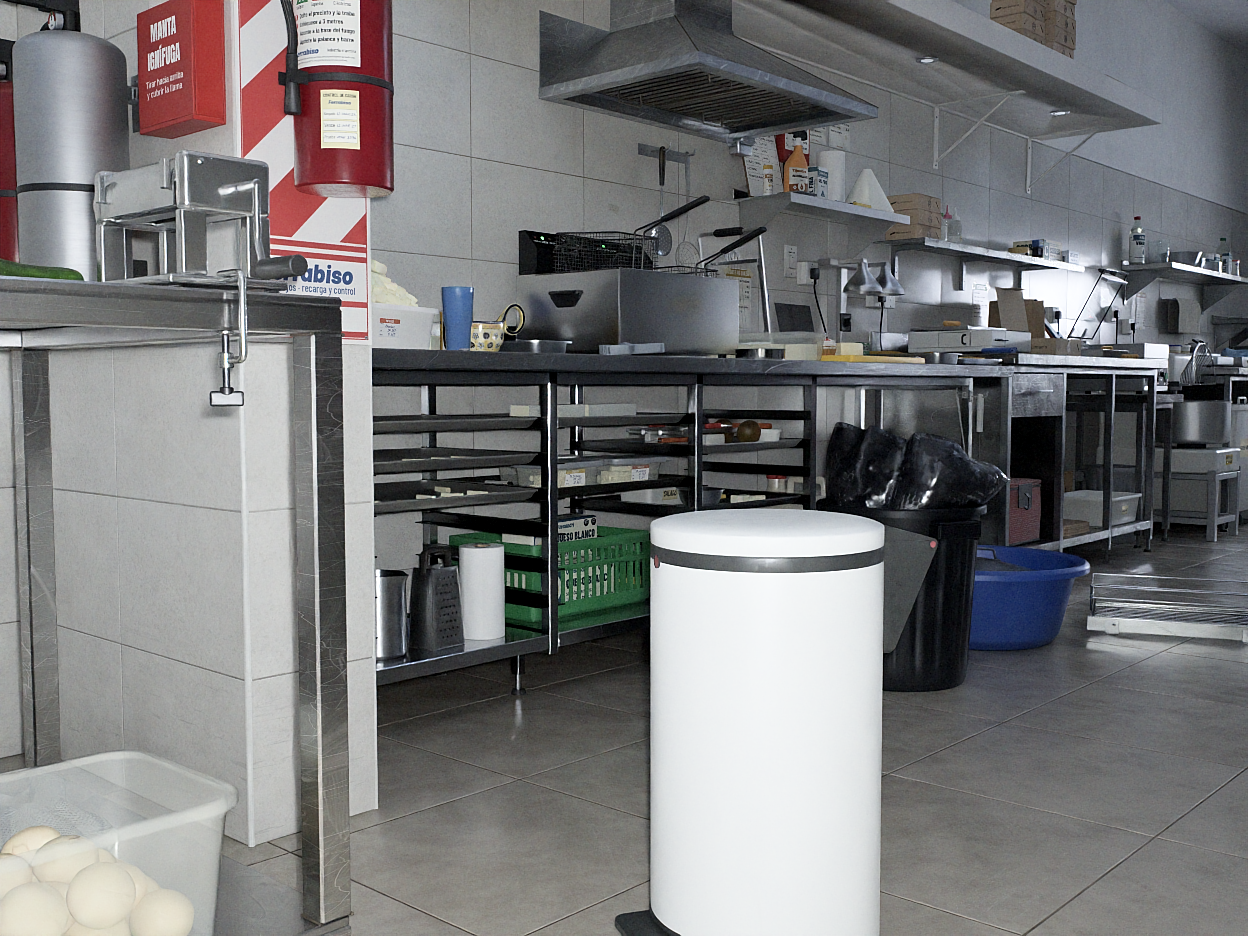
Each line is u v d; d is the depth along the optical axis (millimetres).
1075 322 6170
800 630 1483
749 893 1506
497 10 3501
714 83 3467
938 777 2457
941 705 3015
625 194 3927
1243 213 8589
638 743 2695
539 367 2768
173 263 1399
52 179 2052
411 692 3148
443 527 3437
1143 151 7137
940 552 3107
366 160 1966
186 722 2211
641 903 1857
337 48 1938
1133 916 1810
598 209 3839
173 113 2019
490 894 1890
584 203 3793
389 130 2008
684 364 3142
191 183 1222
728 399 4367
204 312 1229
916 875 1963
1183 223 7710
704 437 3651
